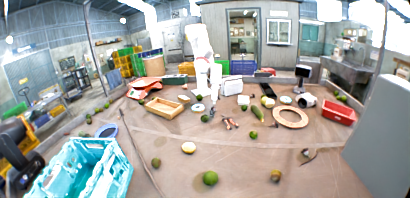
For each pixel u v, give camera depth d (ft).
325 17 16.583
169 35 20.717
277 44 11.916
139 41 22.108
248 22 22.868
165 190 1.385
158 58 10.569
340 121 1.735
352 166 0.910
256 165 1.553
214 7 12.221
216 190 1.333
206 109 3.097
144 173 1.631
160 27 20.760
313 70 3.477
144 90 4.029
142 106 3.617
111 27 26.248
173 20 19.581
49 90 13.378
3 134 0.696
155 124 2.751
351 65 4.543
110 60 25.857
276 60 12.714
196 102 3.480
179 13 20.203
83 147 1.477
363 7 10.458
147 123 2.811
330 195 0.805
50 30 12.783
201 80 3.705
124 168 1.477
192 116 2.894
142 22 30.073
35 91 11.502
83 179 1.395
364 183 0.626
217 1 11.527
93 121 3.069
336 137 1.502
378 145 0.567
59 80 15.795
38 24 10.386
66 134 2.424
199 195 1.299
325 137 1.601
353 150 0.953
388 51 1.827
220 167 1.636
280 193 1.103
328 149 1.376
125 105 3.810
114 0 20.276
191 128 2.512
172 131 2.485
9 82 7.153
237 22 23.569
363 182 0.648
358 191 0.617
